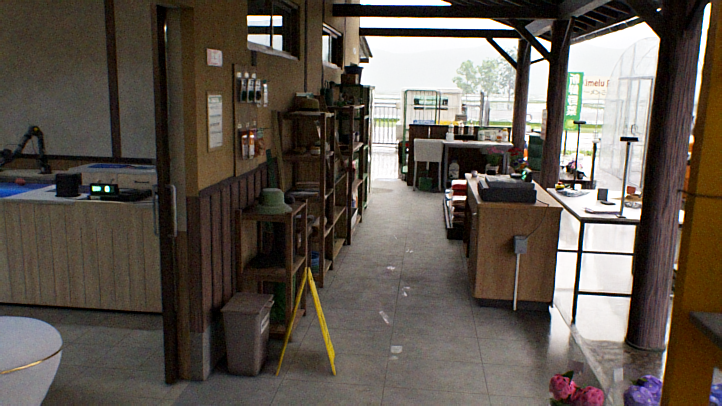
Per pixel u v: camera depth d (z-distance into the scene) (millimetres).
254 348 3538
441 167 10624
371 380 3572
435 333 4281
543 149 7535
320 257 5133
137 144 6335
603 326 4484
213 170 3522
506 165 10494
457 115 10927
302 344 4046
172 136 3264
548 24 7745
